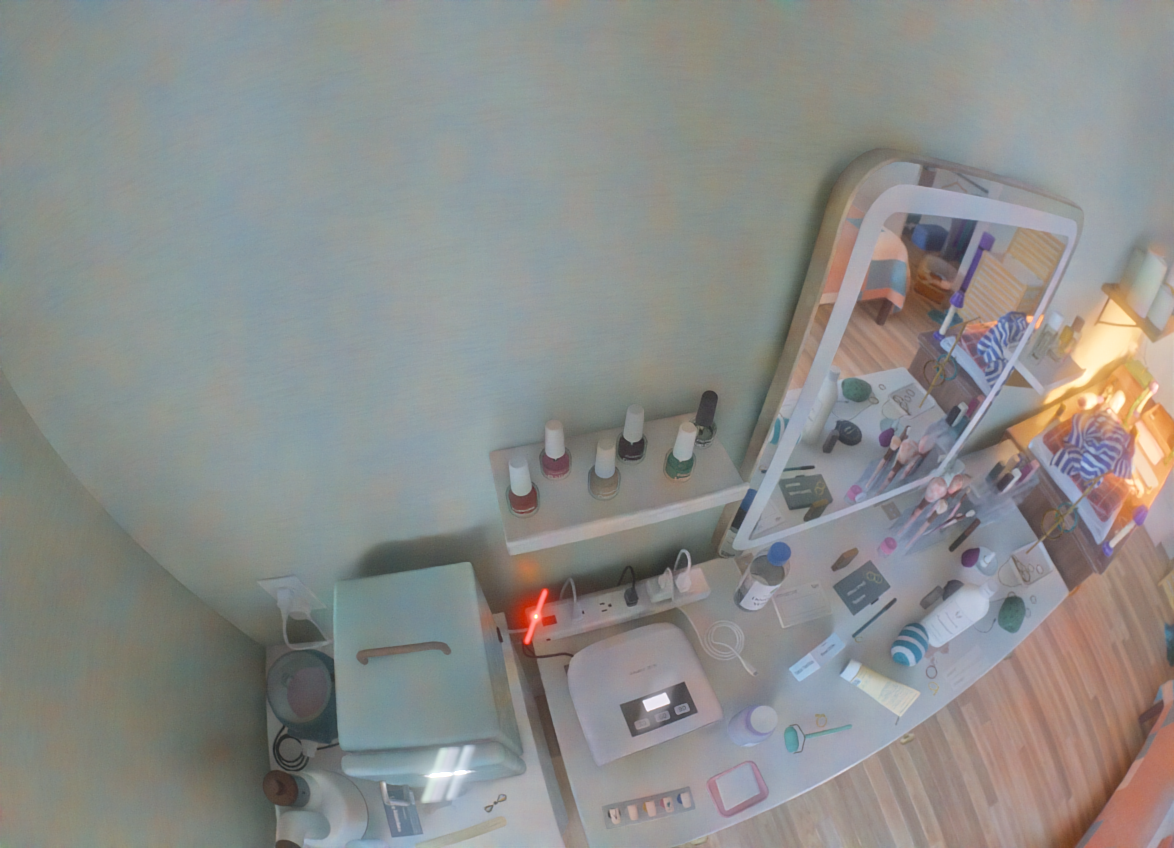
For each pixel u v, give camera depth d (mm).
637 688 632
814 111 346
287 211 298
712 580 847
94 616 340
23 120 127
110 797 218
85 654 299
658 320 473
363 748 415
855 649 737
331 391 422
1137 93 321
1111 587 1382
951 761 1068
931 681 672
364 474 510
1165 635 1056
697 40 288
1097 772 775
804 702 679
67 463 352
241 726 577
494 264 384
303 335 374
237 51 203
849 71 321
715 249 430
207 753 454
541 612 772
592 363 490
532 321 435
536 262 394
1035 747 996
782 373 499
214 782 433
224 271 309
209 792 409
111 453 372
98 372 310
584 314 445
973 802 931
